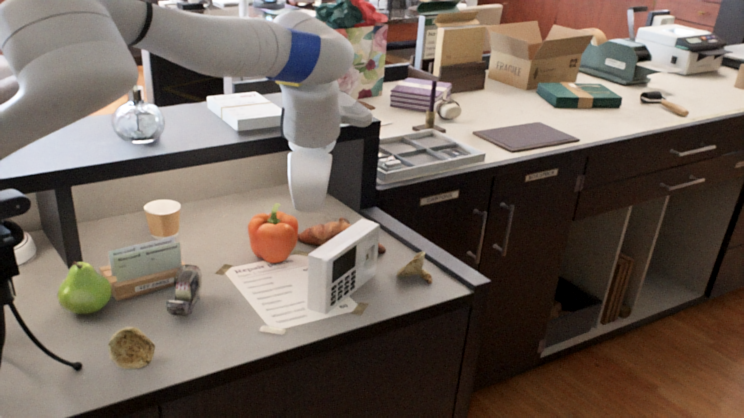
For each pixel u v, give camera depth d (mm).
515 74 2292
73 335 1108
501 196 1792
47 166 1163
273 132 1352
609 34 5817
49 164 1170
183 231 1422
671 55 2540
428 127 1878
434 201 1676
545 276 2048
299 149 1046
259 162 1584
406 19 3915
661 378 2369
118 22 680
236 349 1096
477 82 2244
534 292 2056
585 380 2341
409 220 1665
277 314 1183
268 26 801
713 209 2533
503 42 2273
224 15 3750
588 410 2213
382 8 4062
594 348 2499
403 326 1215
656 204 2312
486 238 1837
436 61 2164
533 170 1809
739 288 2906
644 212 2357
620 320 2479
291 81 861
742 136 2247
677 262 2704
